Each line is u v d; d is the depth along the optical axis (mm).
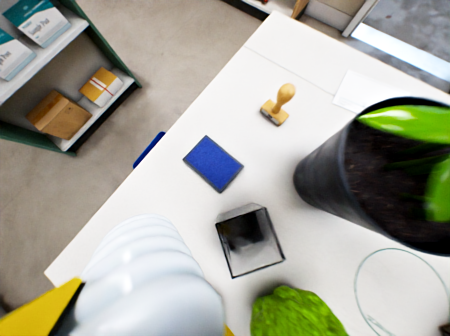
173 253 59
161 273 51
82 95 1060
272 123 270
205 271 227
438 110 68
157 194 255
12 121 860
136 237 75
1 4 626
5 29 668
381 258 219
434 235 120
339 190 129
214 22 1274
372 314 206
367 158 135
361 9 1015
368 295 211
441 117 67
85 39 897
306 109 273
